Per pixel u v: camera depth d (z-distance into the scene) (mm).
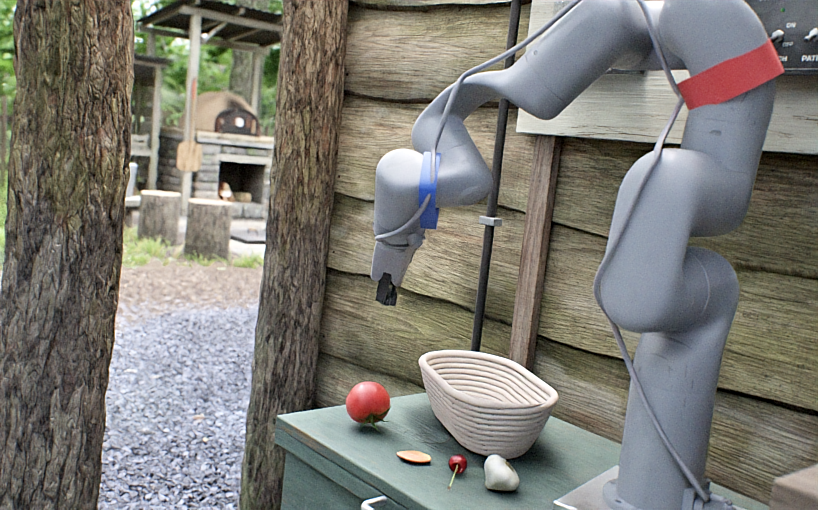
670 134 1233
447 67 1662
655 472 965
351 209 1918
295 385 1941
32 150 1175
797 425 1149
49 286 1196
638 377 980
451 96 1087
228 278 5646
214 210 6200
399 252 1187
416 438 1193
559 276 1452
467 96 1112
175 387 3276
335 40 1862
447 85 1659
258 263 6163
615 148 1366
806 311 1136
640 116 1271
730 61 881
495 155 1511
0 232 6375
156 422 2886
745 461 1201
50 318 1202
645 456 970
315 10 1830
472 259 1614
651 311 888
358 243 1889
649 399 964
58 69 1164
